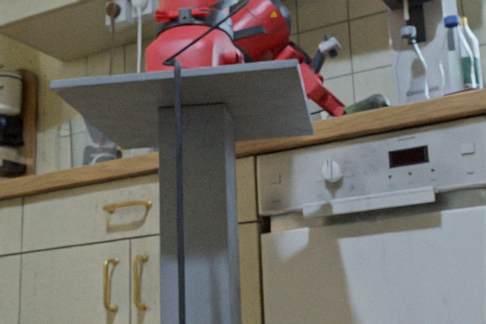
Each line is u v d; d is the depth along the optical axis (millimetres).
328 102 1556
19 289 1795
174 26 1211
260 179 1545
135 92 1133
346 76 2148
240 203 1561
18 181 1834
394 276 1383
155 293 1616
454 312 1322
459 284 1327
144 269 1640
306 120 1299
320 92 1537
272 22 1580
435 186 1375
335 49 1640
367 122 1442
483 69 1971
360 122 1449
